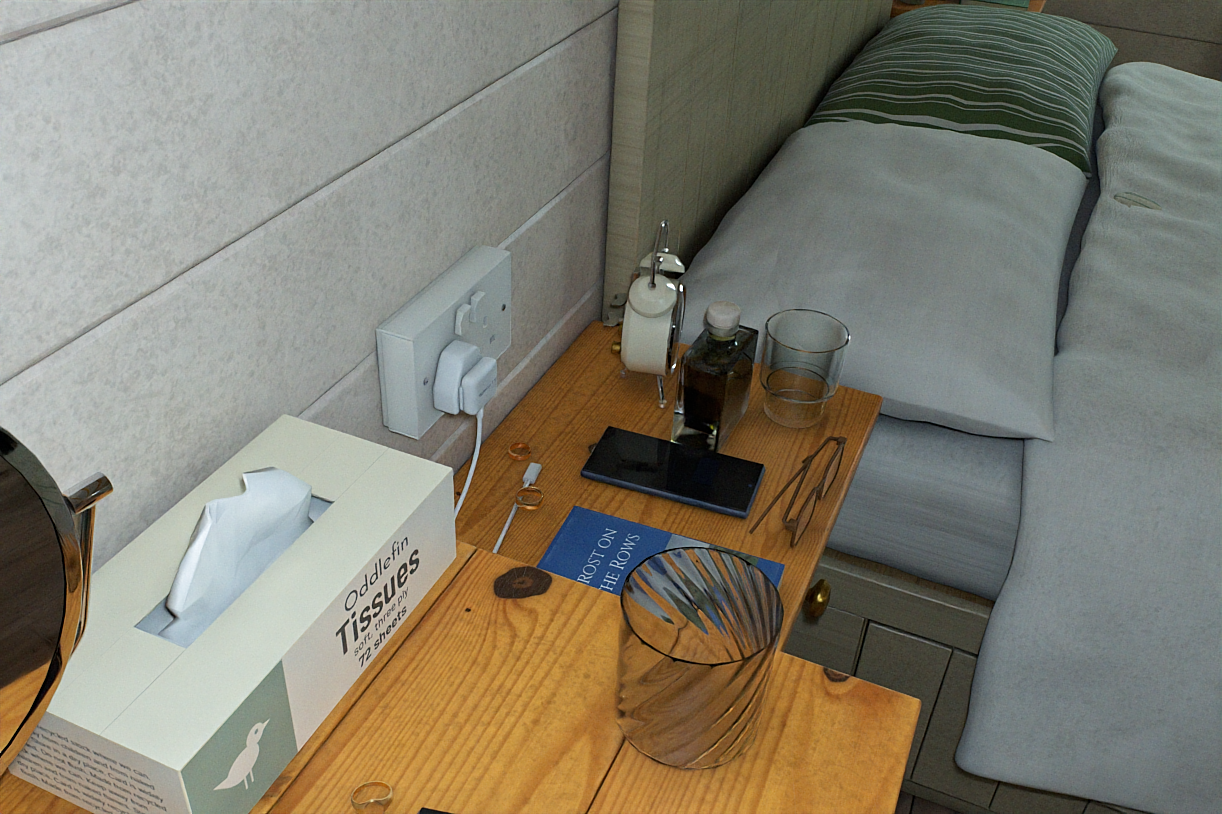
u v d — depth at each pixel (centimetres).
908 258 119.6
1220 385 117.5
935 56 178.5
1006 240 123.1
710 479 96.7
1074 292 131.1
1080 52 188.1
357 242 73.5
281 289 67.2
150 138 54.0
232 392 65.3
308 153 66.0
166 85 54.1
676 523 93.3
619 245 115.8
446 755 56.5
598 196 112.4
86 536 40.3
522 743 57.4
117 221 53.5
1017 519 116.9
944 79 172.6
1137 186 154.5
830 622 131.4
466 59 80.3
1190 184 156.8
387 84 71.7
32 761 52.5
